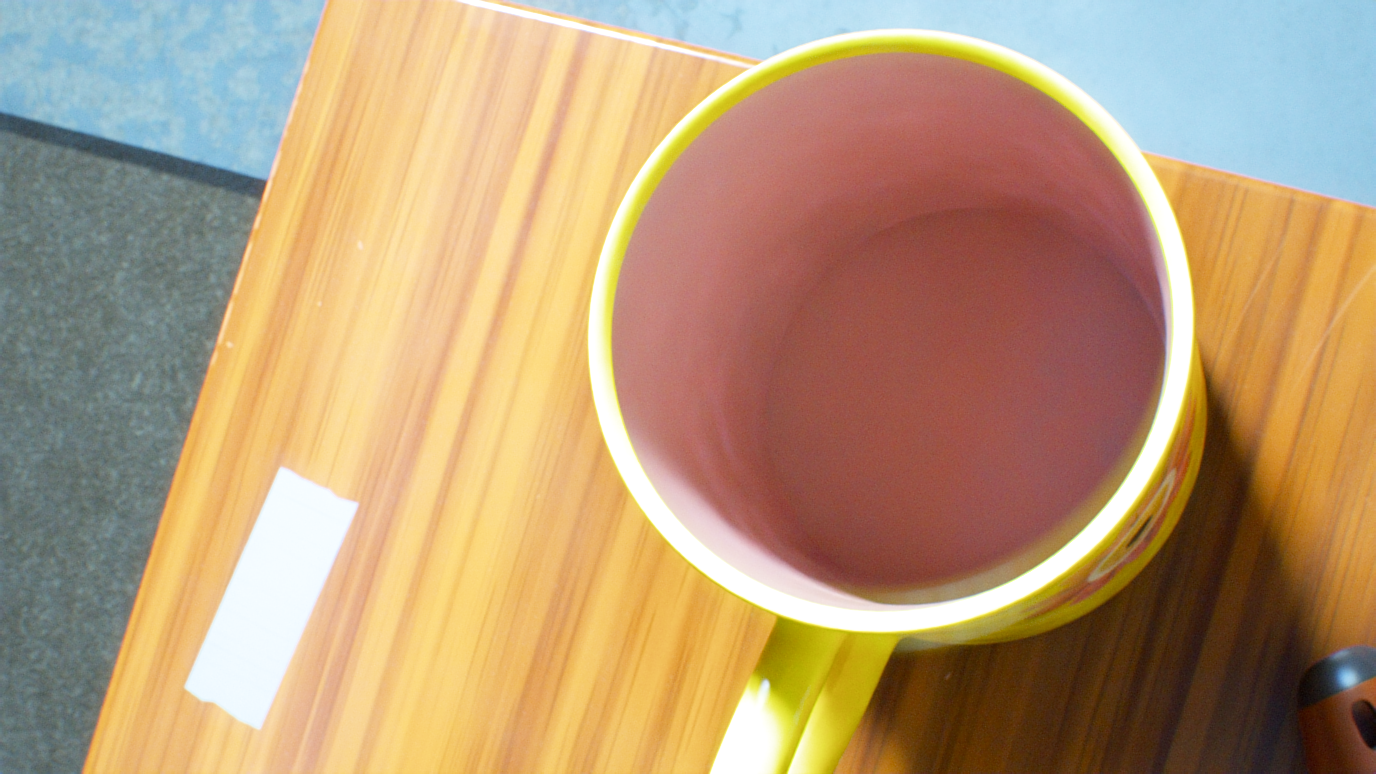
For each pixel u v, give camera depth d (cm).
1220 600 39.2
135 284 147.1
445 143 44.3
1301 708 36.9
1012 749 39.8
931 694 40.3
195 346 145.3
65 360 147.8
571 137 43.6
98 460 146.1
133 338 146.6
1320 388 39.2
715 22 139.3
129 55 150.3
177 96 148.9
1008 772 39.7
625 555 42.2
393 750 42.9
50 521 146.5
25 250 149.8
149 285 146.9
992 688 40.0
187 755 44.1
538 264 43.5
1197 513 39.5
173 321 146.0
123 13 150.9
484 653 42.7
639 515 42.2
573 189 43.5
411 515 43.5
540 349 43.2
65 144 150.1
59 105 151.3
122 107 149.9
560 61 43.9
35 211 150.0
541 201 43.6
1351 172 127.6
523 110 44.0
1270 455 39.3
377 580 43.5
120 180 148.5
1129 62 131.9
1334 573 38.7
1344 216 39.5
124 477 145.5
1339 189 127.6
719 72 43.0
